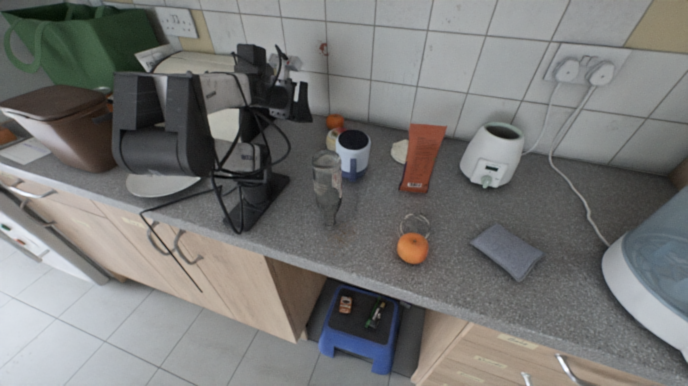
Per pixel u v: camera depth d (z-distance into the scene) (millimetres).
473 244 559
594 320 462
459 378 775
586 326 455
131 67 901
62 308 1368
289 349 1245
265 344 1259
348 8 744
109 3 983
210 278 916
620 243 501
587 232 605
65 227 1094
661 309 416
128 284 1468
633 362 416
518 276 503
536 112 762
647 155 743
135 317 1341
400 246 525
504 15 646
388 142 869
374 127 939
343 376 1170
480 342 592
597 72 630
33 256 1141
